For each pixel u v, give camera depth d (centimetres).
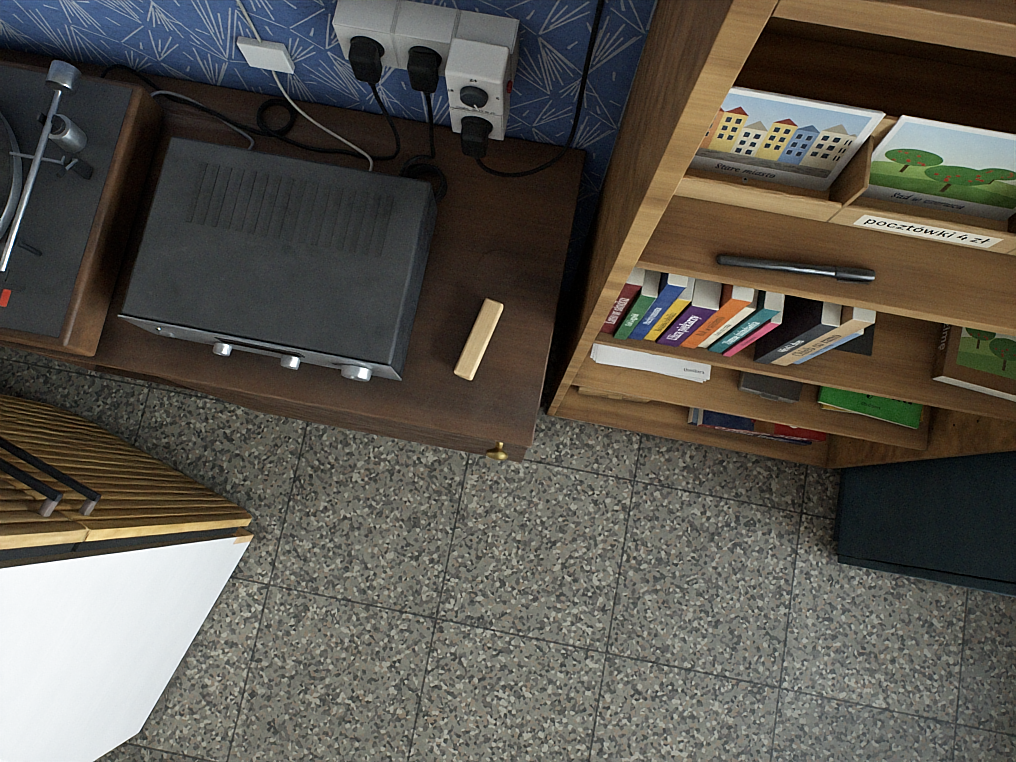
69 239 92.2
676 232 66.3
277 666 168.1
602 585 170.5
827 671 167.0
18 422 138.0
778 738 164.8
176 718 166.4
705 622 169.0
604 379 134.0
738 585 170.3
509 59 77.4
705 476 174.5
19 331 90.5
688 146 42.5
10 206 91.4
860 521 160.1
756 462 174.9
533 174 102.4
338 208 90.6
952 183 62.4
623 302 83.4
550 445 176.0
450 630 169.1
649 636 168.6
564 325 166.0
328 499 174.2
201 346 98.7
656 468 174.9
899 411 130.6
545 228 101.1
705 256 65.9
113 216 95.0
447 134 103.5
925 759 163.8
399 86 96.4
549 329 98.7
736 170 65.9
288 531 173.1
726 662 167.5
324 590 170.8
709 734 165.0
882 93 68.4
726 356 97.9
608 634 168.7
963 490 125.9
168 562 132.6
